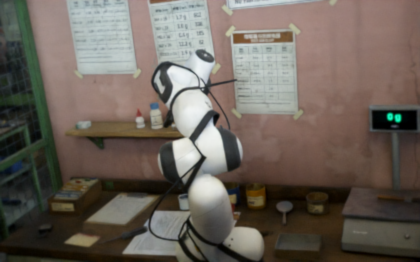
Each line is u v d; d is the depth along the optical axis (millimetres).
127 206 2580
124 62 2563
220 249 1640
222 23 2353
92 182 2696
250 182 2528
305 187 2422
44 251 2307
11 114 6019
